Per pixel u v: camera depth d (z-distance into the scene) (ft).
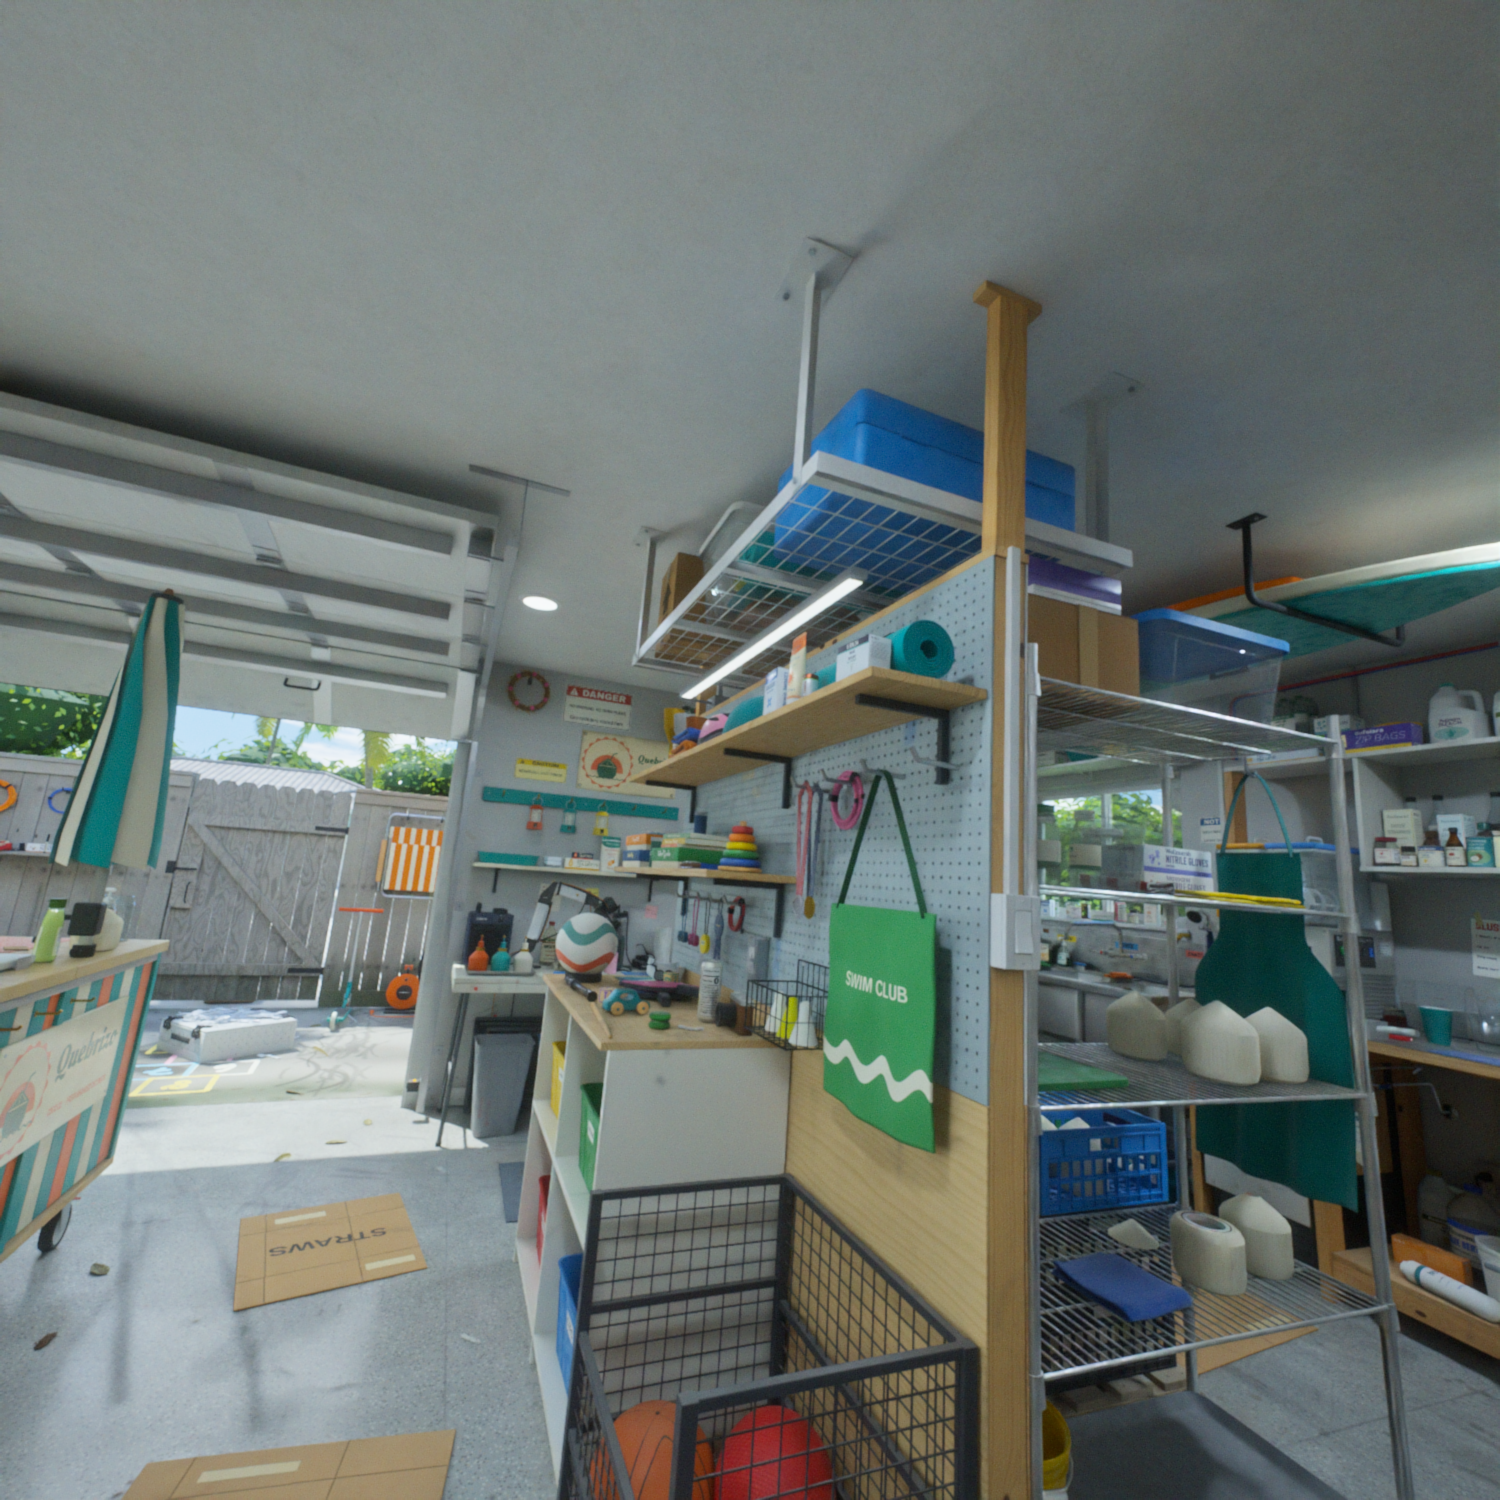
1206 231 4.194
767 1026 5.481
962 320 4.928
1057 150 3.805
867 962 4.636
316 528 7.269
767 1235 5.469
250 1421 5.485
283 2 3.440
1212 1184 9.736
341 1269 7.454
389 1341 6.441
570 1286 6.259
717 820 8.138
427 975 12.779
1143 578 8.505
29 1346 6.164
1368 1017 9.496
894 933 4.412
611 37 3.453
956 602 4.560
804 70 3.524
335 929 20.243
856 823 5.318
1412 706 10.138
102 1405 5.574
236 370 6.043
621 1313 5.013
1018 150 3.817
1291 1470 5.019
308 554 8.117
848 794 5.485
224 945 19.336
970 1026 3.925
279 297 5.213
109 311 5.508
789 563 5.960
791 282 4.706
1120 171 3.891
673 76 3.592
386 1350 6.324
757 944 6.387
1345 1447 6.128
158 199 4.525
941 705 4.357
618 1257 5.054
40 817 18.236
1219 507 6.942
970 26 3.309
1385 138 3.671
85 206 4.627
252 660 11.323
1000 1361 3.562
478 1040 11.950
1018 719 4.128
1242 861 6.025
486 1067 11.315
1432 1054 7.802
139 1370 5.945
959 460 4.796
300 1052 15.327
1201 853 5.992
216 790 19.762
